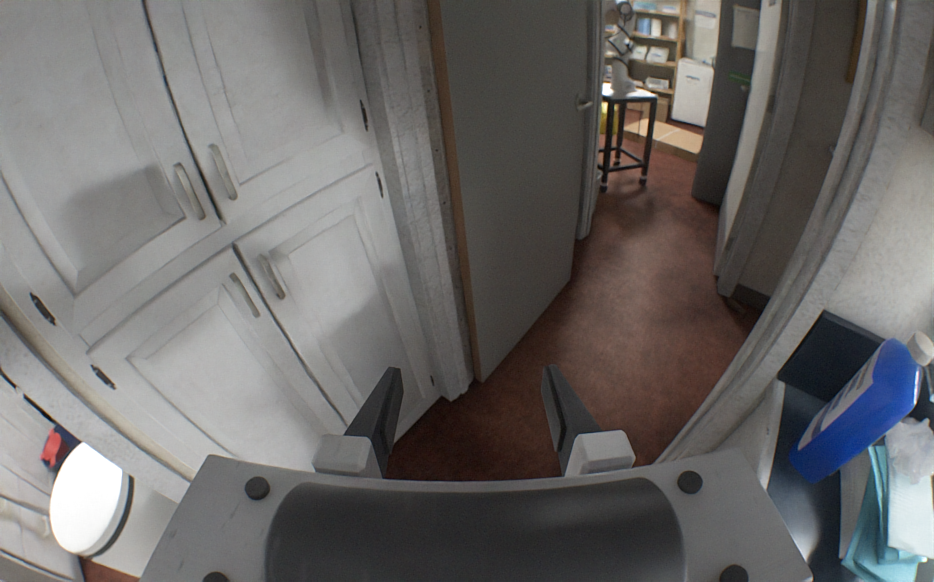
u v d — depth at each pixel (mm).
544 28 940
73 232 335
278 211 661
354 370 979
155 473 554
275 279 653
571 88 1206
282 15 479
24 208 260
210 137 480
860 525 215
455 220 1014
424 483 71
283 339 750
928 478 187
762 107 1277
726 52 1778
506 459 1249
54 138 268
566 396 111
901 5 126
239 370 675
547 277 1658
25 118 218
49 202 290
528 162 1150
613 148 2866
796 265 410
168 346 526
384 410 111
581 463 82
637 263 2017
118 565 450
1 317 254
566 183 1458
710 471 67
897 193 231
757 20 1503
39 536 542
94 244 370
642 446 1211
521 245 1323
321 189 714
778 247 1408
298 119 599
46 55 209
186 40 376
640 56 3953
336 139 683
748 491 59
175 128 425
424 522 50
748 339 556
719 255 1822
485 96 862
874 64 204
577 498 55
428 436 1347
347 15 591
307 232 722
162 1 314
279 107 559
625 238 2210
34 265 288
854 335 332
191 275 534
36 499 662
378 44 625
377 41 620
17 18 144
